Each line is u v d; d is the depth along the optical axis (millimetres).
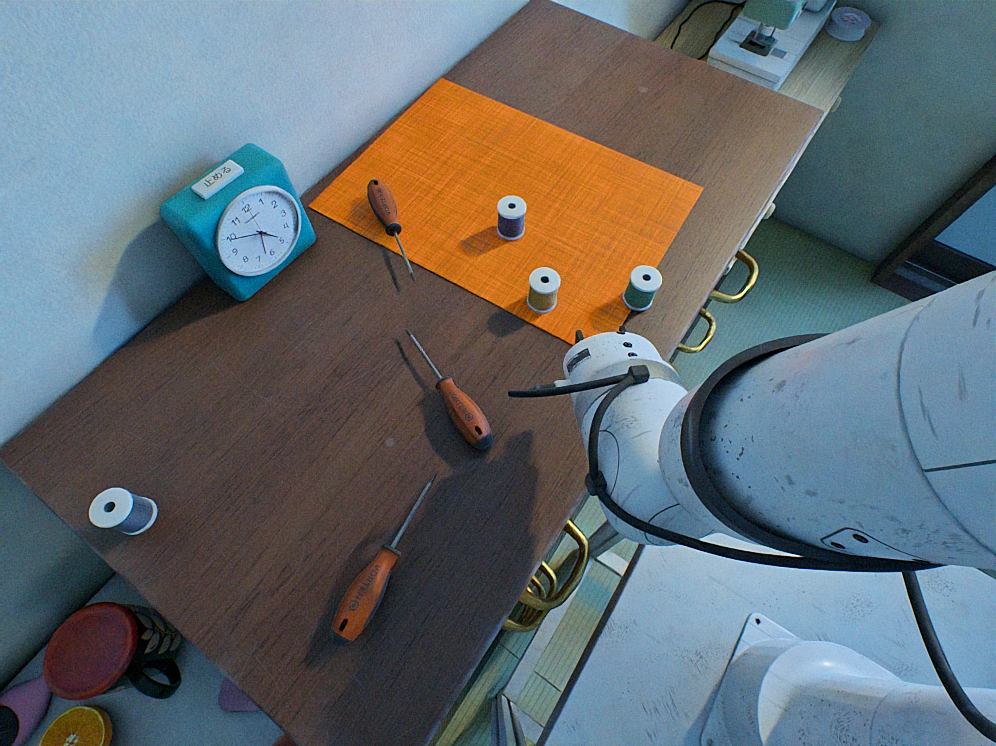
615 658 482
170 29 405
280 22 476
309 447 467
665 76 703
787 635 488
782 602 505
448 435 473
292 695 383
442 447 468
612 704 466
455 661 394
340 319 527
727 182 618
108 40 376
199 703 617
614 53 724
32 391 465
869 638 492
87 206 422
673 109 674
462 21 684
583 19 759
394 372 501
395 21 589
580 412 352
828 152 1705
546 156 631
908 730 292
